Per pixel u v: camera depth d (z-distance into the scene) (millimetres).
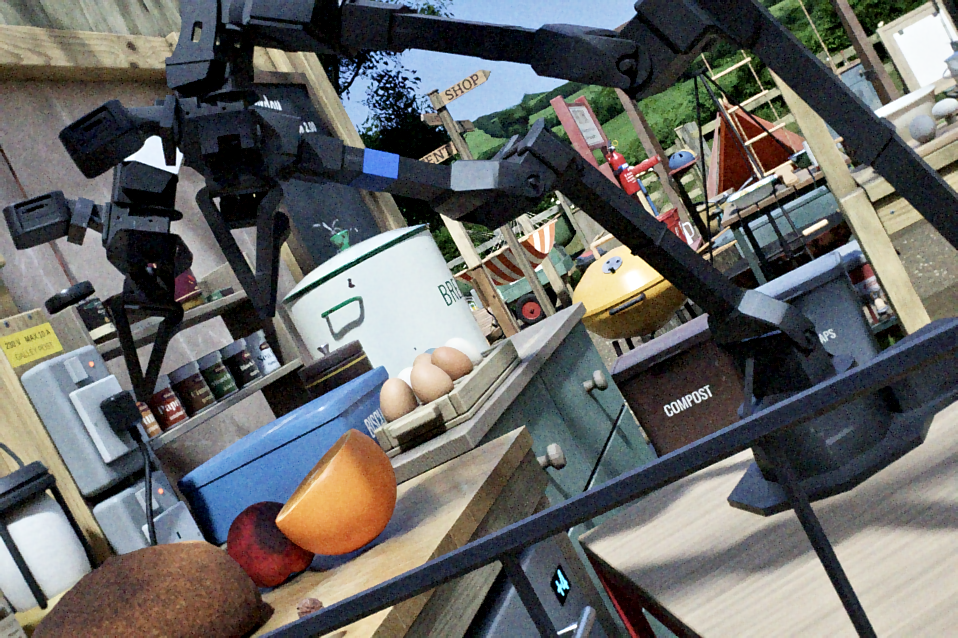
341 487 856
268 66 2574
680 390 2312
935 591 756
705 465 233
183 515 1285
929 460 986
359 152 961
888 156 647
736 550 1025
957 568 770
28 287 1555
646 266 4039
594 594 1064
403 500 1021
